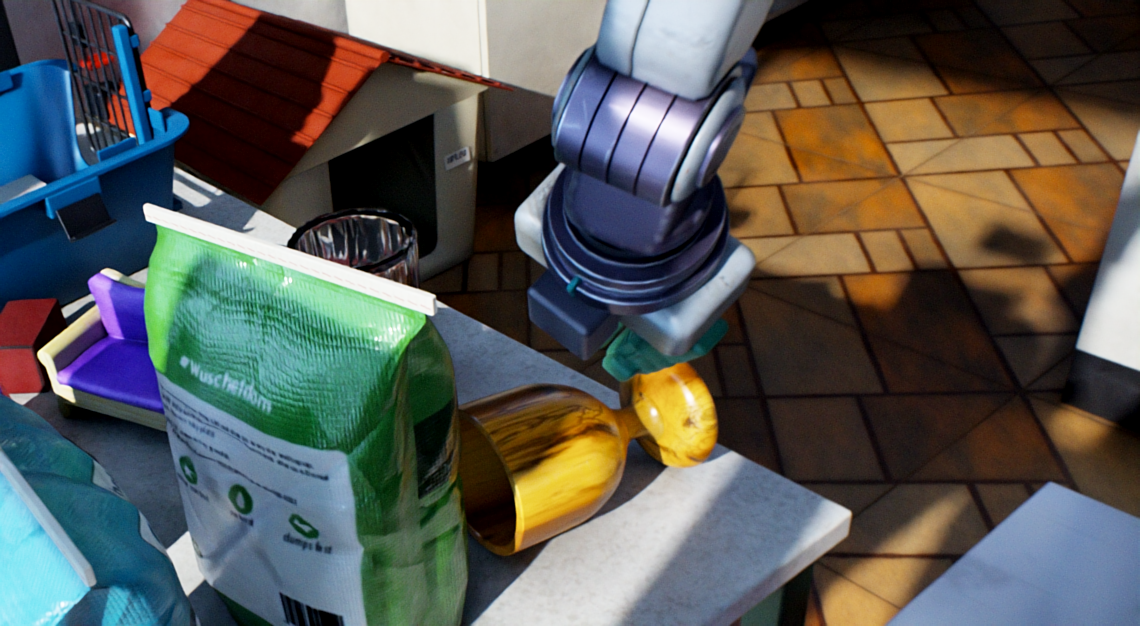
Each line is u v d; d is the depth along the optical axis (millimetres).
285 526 628
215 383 609
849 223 2234
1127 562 665
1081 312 1899
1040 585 664
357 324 559
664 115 357
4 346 995
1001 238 2103
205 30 2387
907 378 1852
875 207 2261
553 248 467
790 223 2273
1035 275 1999
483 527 772
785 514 741
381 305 556
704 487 774
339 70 2050
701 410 740
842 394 1851
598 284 449
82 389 938
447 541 653
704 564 721
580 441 711
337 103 2007
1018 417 1737
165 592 483
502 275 2320
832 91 2680
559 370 905
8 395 931
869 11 2993
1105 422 1695
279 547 636
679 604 700
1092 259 2004
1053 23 2743
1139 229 1546
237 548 671
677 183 366
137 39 1097
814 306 2047
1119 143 2279
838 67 2772
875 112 2563
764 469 777
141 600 469
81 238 1050
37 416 586
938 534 1589
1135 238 1555
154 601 475
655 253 425
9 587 469
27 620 452
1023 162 2289
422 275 2340
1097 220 2091
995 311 1943
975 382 1815
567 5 2456
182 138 2233
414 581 644
